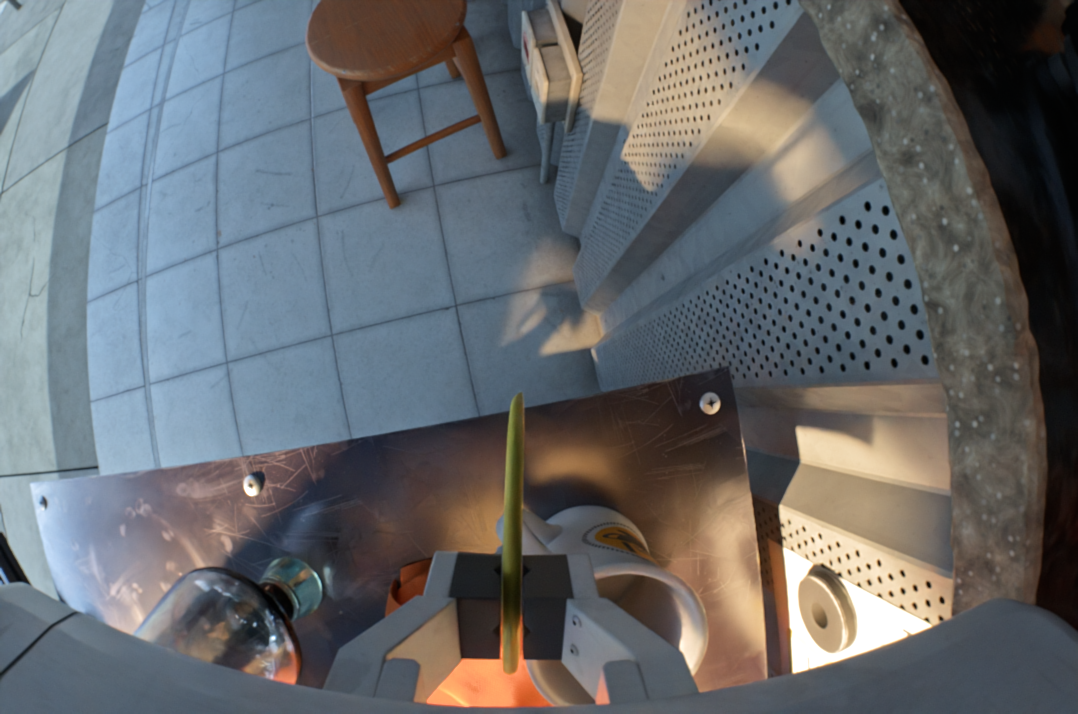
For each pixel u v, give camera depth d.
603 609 0.074
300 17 1.119
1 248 0.983
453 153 1.100
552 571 0.086
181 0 1.110
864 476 0.260
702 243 0.448
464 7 0.664
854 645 0.228
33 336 0.974
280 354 1.031
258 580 0.286
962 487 0.113
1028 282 0.087
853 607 0.230
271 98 1.089
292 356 1.033
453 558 0.088
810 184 0.261
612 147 0.648
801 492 0.312
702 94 0.300
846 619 0.227
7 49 1.050
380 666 0.056
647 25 0.393
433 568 0.084
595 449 0.310
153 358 1.006
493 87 1.123
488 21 1.144
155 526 0.283
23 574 0.255
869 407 0.242
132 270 1.021
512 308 1.073
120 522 0.280
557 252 1.090
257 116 1.082
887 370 0.190
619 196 0.571
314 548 0.292
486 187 1.096
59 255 1.005
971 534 0.108
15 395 0.948
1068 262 0.091
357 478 0.299
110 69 1.071
